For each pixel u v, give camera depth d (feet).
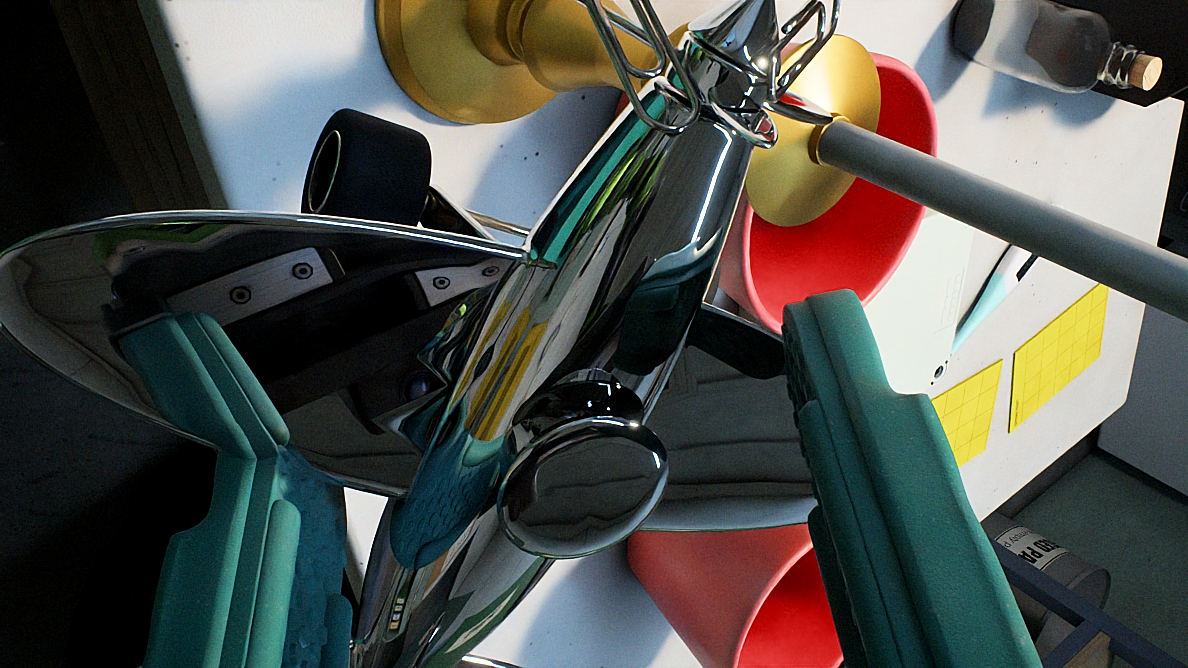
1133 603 8.908
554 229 0.501
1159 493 9.782
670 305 0.502
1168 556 9.232
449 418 0.538
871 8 1.727
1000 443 2.657
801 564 1.952
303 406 0.512
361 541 1.535
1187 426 9.014
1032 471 2.843
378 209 0.552
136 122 2.931
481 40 1.241
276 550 0.483
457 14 1.228
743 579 1.667
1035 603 7.872
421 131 1.324
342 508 0.601
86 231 0.436
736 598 1.662
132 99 2.900
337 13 1.198
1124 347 2.882
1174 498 9.716
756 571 1.659
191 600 0.465
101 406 4.123
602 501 0.512
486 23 1.221
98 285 0.449
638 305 0.495
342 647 0.533
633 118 0.485
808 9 0.487
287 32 1.173
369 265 0.484
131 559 3.918
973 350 2.383
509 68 1.298
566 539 0.518
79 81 3.605
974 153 2.072
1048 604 7.126
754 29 0.466
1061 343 2.625
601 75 1.125
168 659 0.447
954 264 1.835
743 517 0.656
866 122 0.982
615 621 1.984
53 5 2.708
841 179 0.993
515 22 1.199
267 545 0.484
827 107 0.930
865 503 0.445
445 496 0.541
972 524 0.428
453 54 1.249
